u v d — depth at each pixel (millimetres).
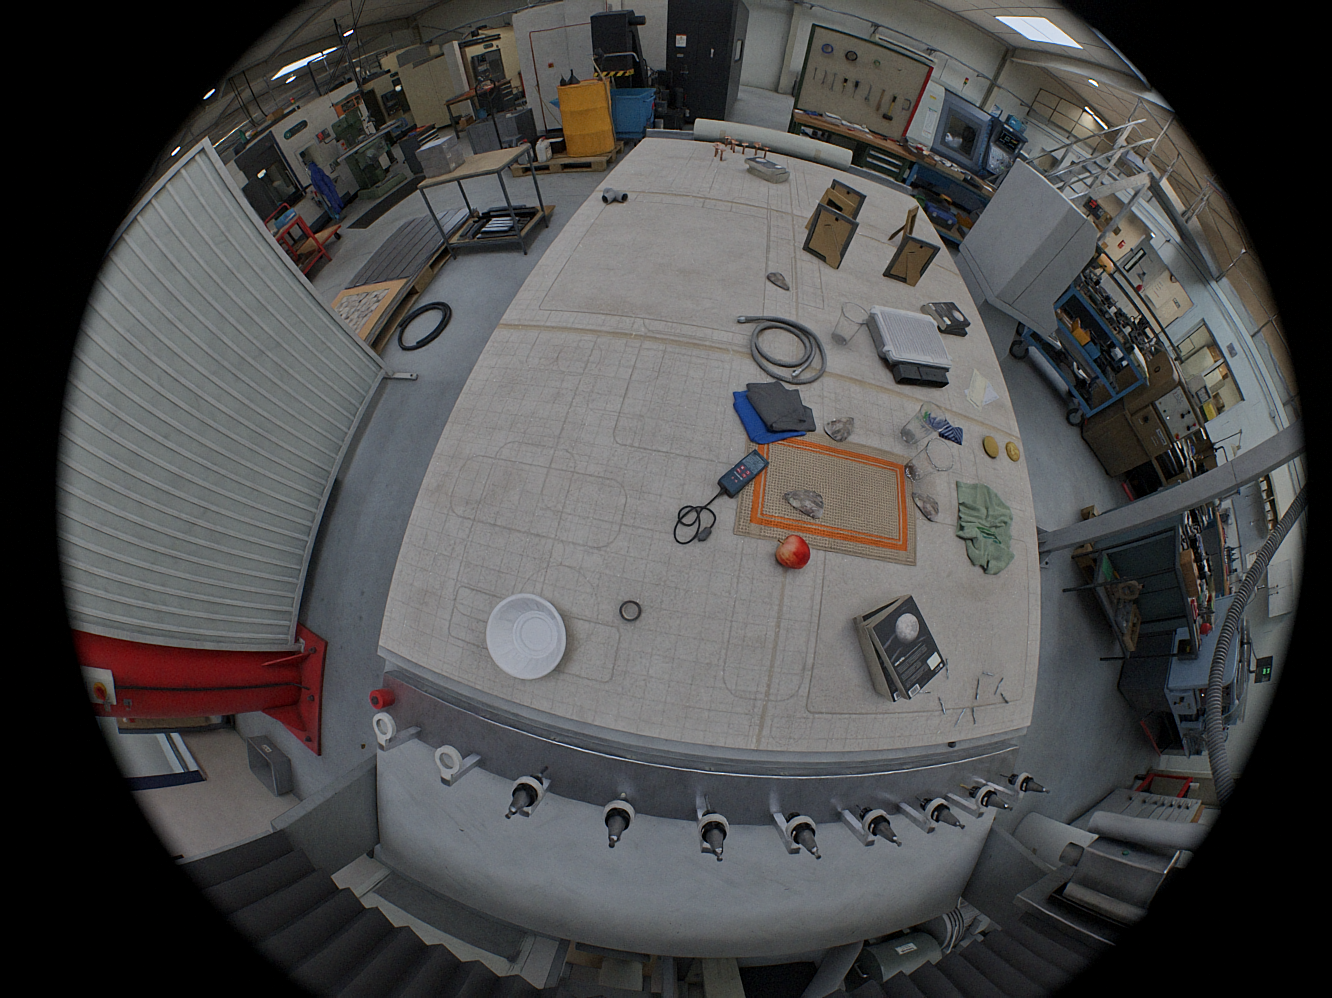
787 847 455
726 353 933
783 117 4159
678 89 2842
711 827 448
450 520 748
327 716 1124
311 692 1128
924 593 740
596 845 574
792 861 567
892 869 534
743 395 875
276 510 1073
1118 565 1256
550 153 2622
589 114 2193
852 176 1533
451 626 671
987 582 752
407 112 4070
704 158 1442
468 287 2086
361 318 1761
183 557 484
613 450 823
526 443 820
